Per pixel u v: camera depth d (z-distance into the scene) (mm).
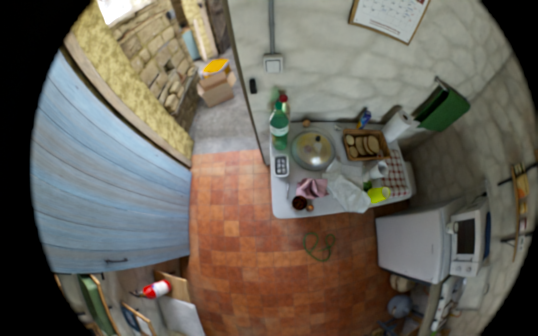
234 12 268
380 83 576
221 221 1341
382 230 1185
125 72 451
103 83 285
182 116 1519
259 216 1376
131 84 551
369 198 701
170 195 1068
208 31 1741
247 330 899
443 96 482
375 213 1395
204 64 2299
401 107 732
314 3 258
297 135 835
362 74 534
